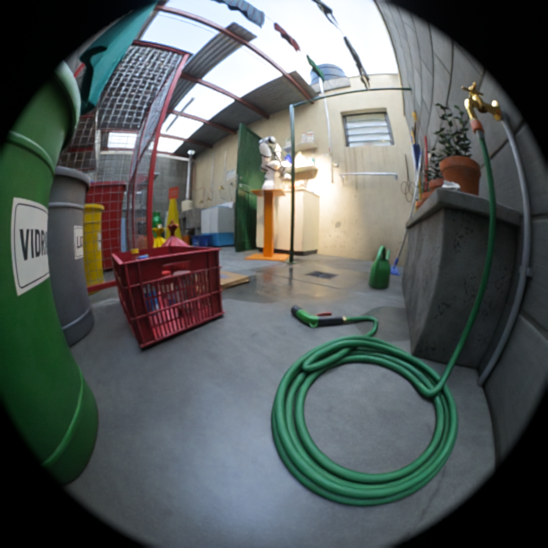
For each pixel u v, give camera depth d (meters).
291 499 0.083
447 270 0.257
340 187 2.093
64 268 0.256
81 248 0.349
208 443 0.168
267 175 1.746
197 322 0.511
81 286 0.344
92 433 0.083
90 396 0.142
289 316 0.616
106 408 0.157
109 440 0.099
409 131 1.198
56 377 0.071
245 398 0.273
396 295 0.800
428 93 0.281
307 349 0.428
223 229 3.355
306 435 0.181
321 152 2.108
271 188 1.720
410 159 1.360
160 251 0.737
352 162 1.880
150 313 0.373
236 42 0.619
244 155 2.199
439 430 0.104
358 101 1.446
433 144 0.578
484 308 0.185
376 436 0.161
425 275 0.386
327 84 1.543
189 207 4.244
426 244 0.402
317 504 0.070
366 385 0.283
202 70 1.044
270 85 1.550
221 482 0.105
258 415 0.235
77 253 0.319
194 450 0.150
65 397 0.071
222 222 3.300
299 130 2.201
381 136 1.565
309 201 2.085
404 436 0.139
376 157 1.649
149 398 0.225
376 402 0.233
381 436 0.158
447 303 0.264
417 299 0.442
